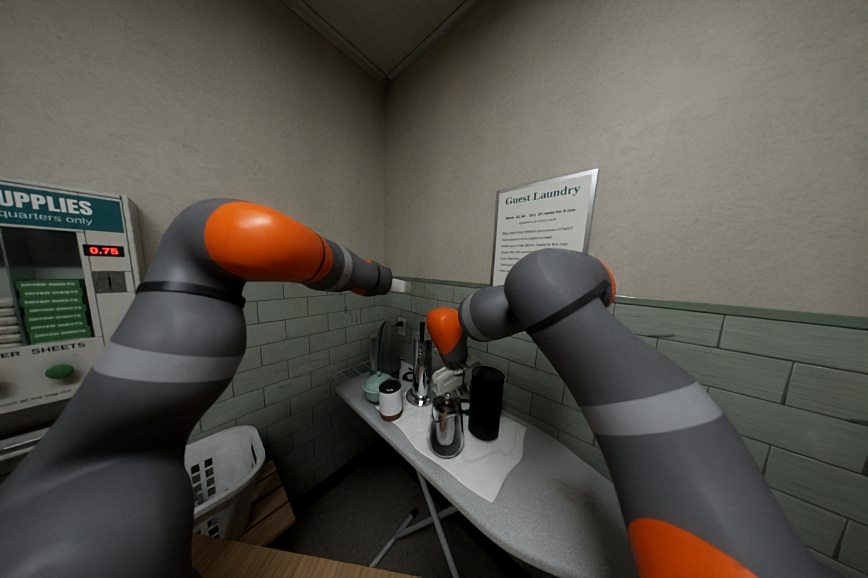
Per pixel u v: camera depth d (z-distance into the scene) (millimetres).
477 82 875
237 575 460
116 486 241
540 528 425
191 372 269
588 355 265
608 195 629
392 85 1219
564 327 278
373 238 1318
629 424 238
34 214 480
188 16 689
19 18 503
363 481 1333
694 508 190
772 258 458
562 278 291
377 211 1318
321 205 1064
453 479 517
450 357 678
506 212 823
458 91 937
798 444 452
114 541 215
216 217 286
